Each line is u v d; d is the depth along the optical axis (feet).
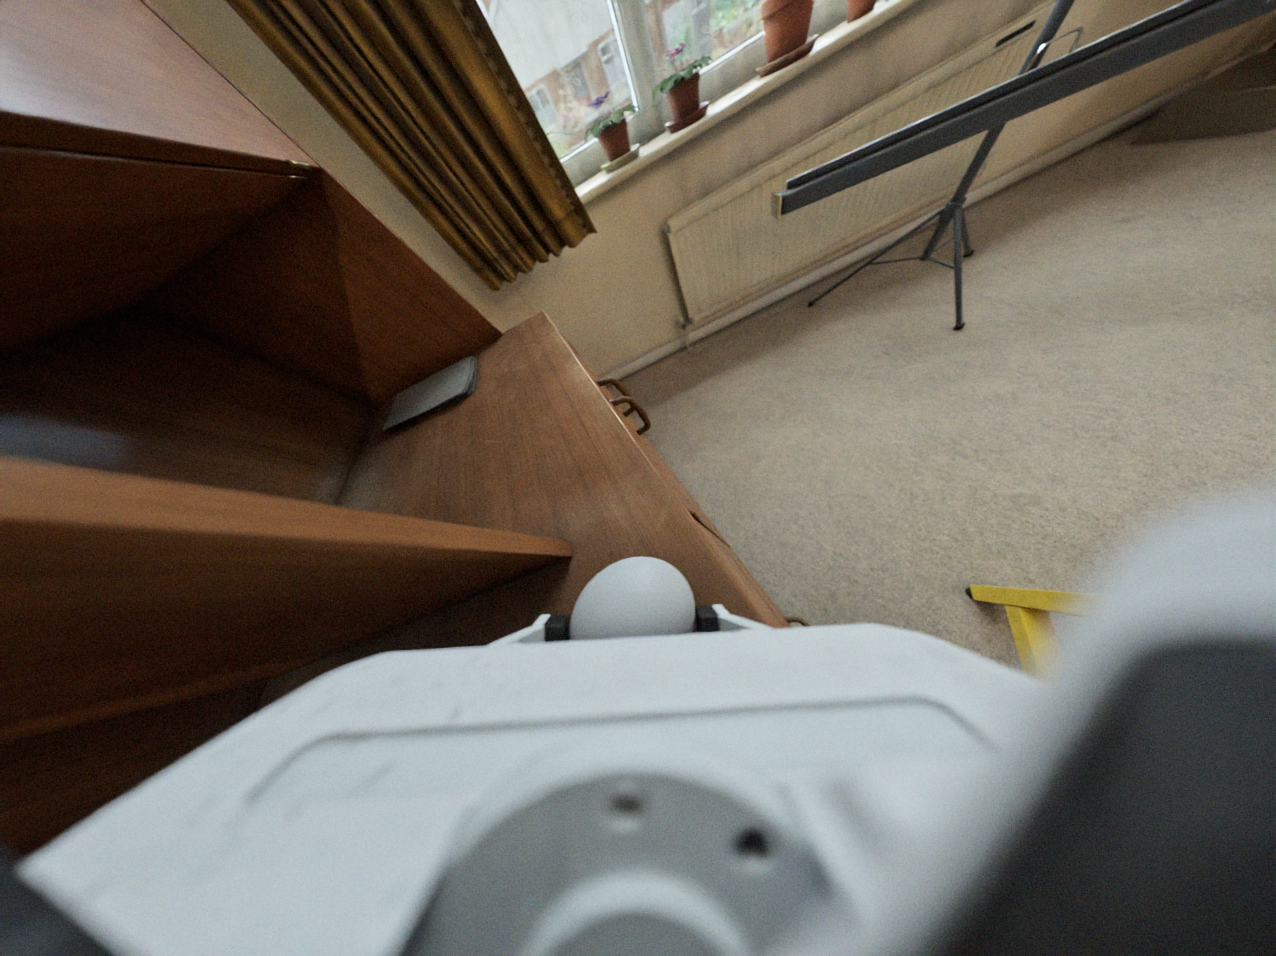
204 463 1.029
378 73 1.674
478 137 1.873
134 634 0.333
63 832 0.535
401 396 1.711
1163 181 3.175
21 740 0.554
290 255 1.179
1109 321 2.583
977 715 0.187
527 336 1.595
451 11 1.549
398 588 0.485
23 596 0.224
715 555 0.571
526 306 3.414
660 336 4.424
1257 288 2.316
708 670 0.253
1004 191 4.011
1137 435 2.088
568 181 2.215
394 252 1.270
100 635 0.311
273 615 0.415
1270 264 2.374
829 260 4.196
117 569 0.231
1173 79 3.501
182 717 0.698
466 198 2.133
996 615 1.855
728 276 3.740
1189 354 2.240
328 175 1.036
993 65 2.702
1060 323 2.731
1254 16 1.723
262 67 1.732
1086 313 2.694
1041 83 1.926
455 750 0.190
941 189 3.626
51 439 0.800
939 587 2.026
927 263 3.788
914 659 0.252
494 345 1.709
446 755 0.186
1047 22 1.807
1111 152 3.688
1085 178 3.607
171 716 0.687
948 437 2.538
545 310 3.526
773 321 4.276
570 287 3.385
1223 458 1.873
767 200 3.104
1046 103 2.010
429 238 2.627
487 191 2.177
